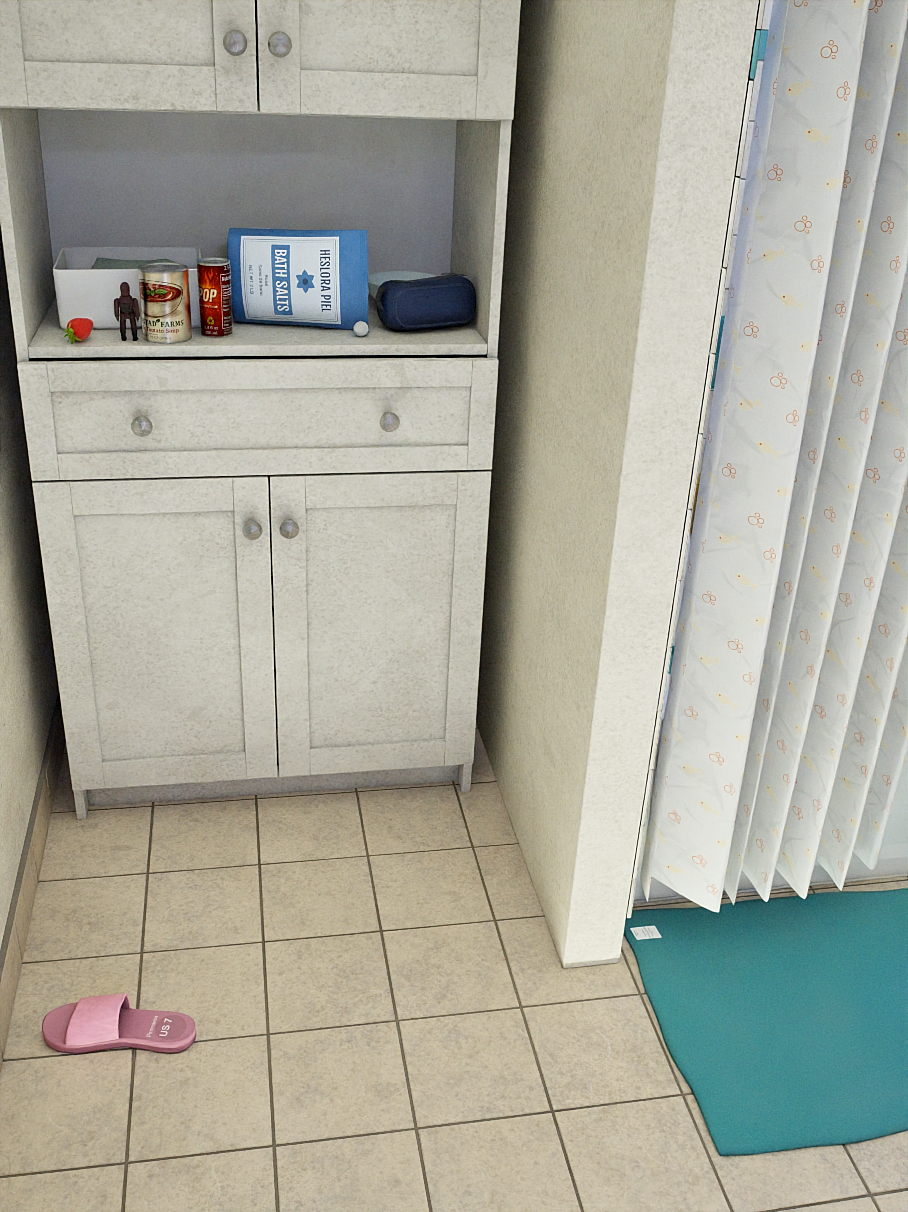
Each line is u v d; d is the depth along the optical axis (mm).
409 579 2110
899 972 1957
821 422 1543
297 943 1969
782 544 1596
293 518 2006
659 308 1438
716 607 1713
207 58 1661
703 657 1758
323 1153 1608
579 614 1757
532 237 1931
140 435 1860
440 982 1904
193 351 1863
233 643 2106
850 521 1608
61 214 2074
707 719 1785
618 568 1600
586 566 1711
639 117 1407
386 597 2119
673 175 1365
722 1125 1663
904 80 1405
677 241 1403
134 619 2049
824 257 1422
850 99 1338
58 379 1825
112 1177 1558
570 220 1712
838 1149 1647
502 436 2215
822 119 1375
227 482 1955
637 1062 1774
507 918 2049
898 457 1593
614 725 1724
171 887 2078
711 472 1603
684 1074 1745
